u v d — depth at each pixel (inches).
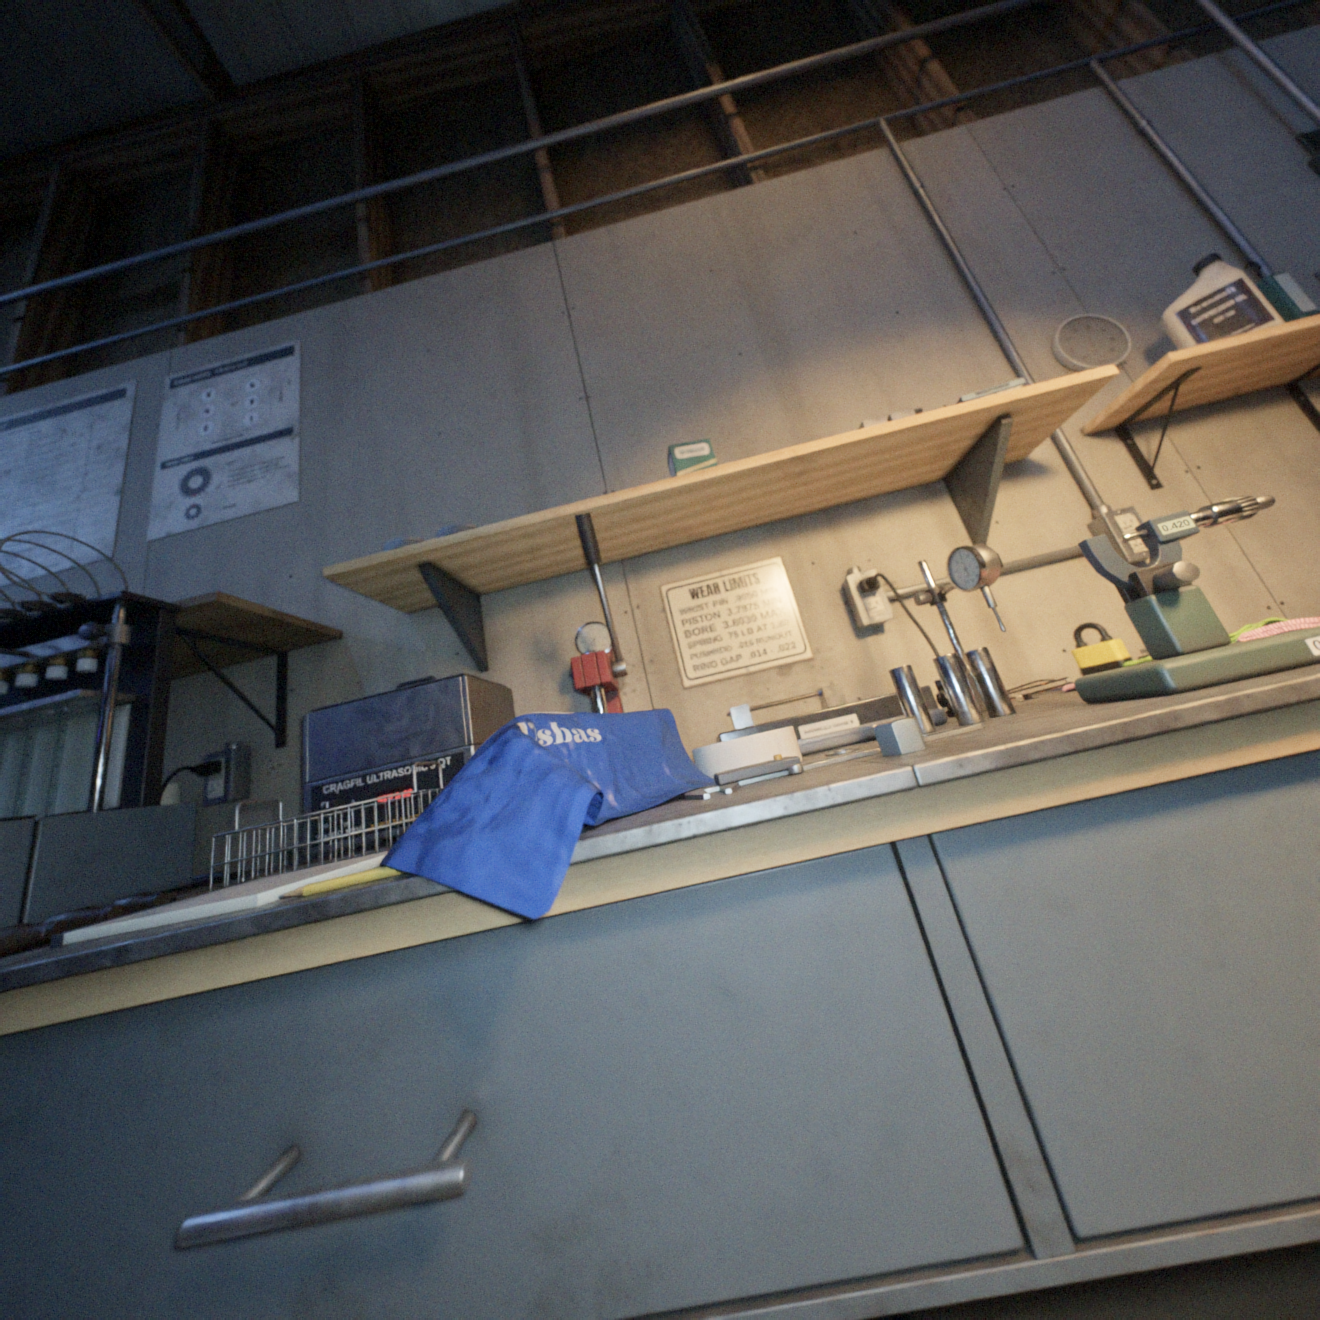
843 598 37.22
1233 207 43.23
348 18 69.29
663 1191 9.51
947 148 49.10
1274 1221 8.47
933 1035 9.72
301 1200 8.78
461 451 45.27
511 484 43.61
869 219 47.62
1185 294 35.40
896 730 12.35
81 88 70.22
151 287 64.76
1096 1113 9.12
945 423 30.83
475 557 34.07
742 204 50.13
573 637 38.81
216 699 40.86
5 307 67.11
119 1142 10.82
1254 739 9.86
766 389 43.39
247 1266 9.93
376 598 36.81
